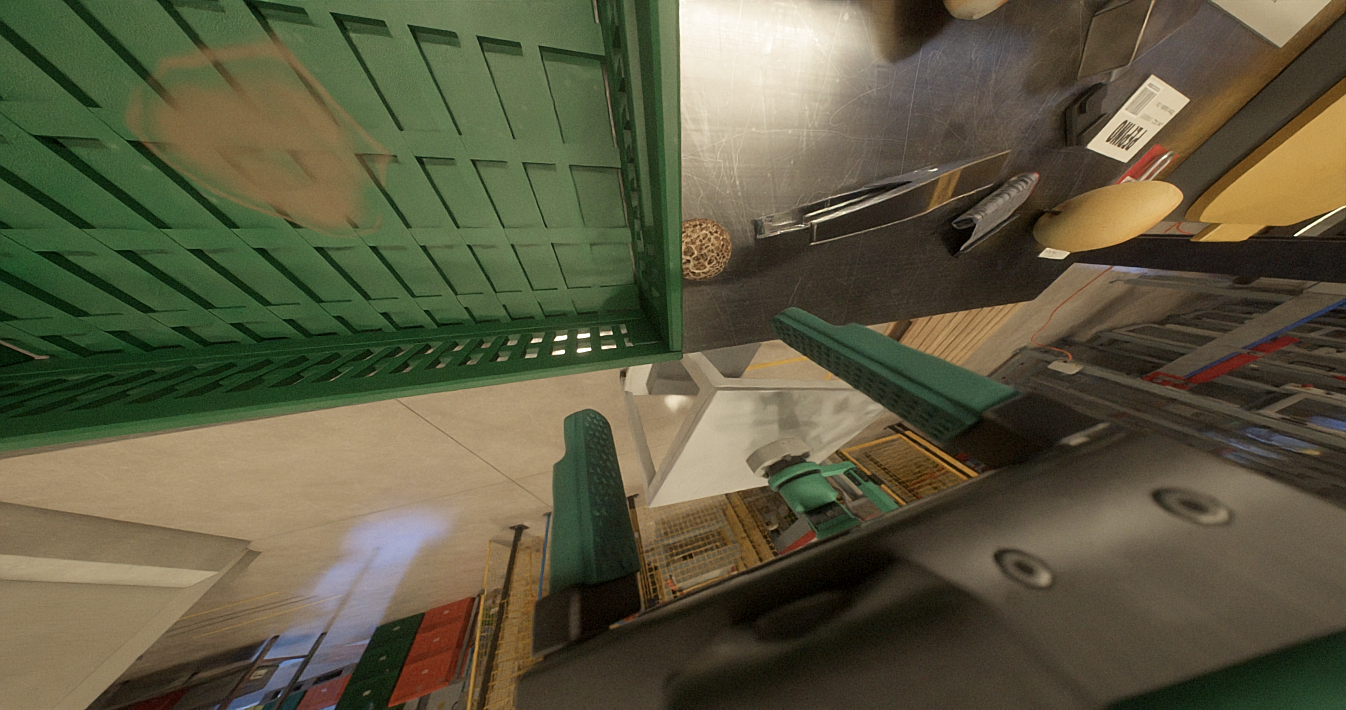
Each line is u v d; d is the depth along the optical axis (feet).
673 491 2.221
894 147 0.708
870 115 0.639
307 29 0.363
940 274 1.136
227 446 3.359
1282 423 5.464
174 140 0.383
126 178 0.405
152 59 0.348
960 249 1.030
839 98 0.598
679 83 0.273
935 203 0.608
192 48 0.342
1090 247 0.972
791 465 1.967
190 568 4.095
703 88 0.524
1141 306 9.220
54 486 3.105
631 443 6.090
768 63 0.525
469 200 0.533
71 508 3.359
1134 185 0.855
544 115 0.469
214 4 0.335
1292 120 0.979
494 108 0.447
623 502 0.286
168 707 7.722
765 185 0.684
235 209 0.457
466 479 5.283
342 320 0.613
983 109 0.703
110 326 0.504
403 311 0.642
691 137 0.573
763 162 0.646
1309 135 0.972
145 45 0.341
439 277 0.598
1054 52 0.655
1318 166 1.013
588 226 0.625
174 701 7.403
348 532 5.430
